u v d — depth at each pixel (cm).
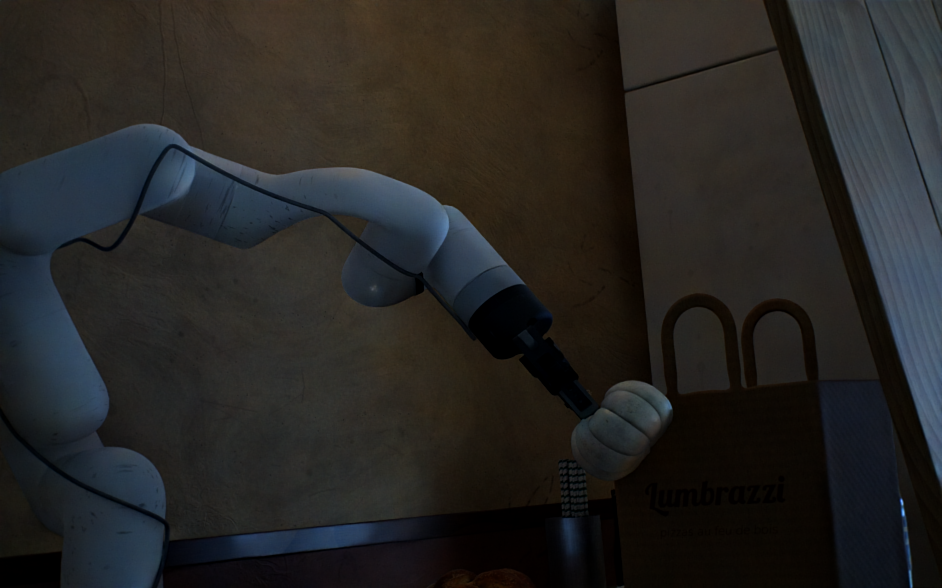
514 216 242.3
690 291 246.0
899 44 171.0
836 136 154.0
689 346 245.6
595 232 255.1
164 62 201.2
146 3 200.7
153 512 148.3
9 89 185.1
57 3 191.5
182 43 203.6
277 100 213.2
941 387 150.0
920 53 173.8
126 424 188.9
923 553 215.5
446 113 235.5
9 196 139.6
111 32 196.3
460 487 225.4
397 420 219.1
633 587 172.2
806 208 231.3
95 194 141.5
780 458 161.0
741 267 239.2
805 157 231.8
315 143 216.7
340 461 210.9
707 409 167.2
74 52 192.1
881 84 164.6
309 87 217.5
